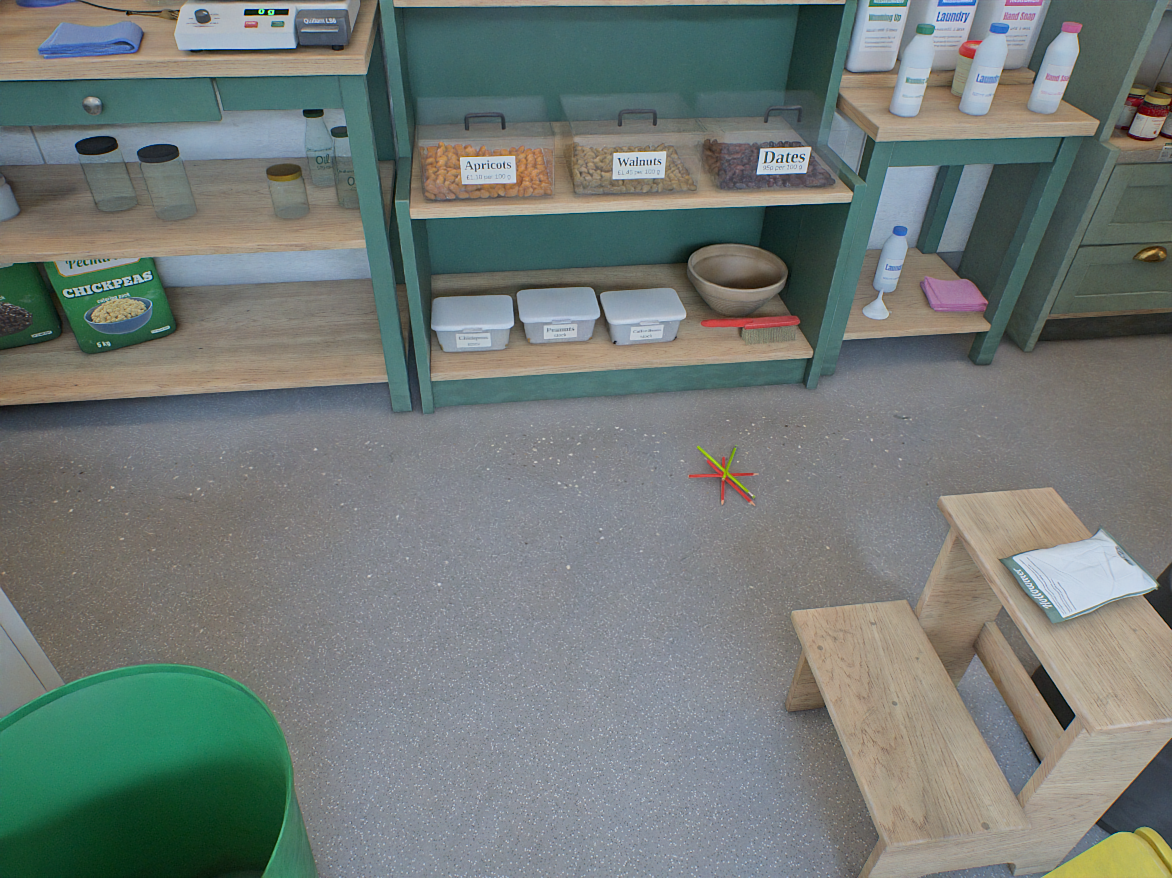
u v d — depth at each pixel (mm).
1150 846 750
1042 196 2098
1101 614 1094
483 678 1573
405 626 1663
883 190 2581
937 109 2003
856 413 2242
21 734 959
